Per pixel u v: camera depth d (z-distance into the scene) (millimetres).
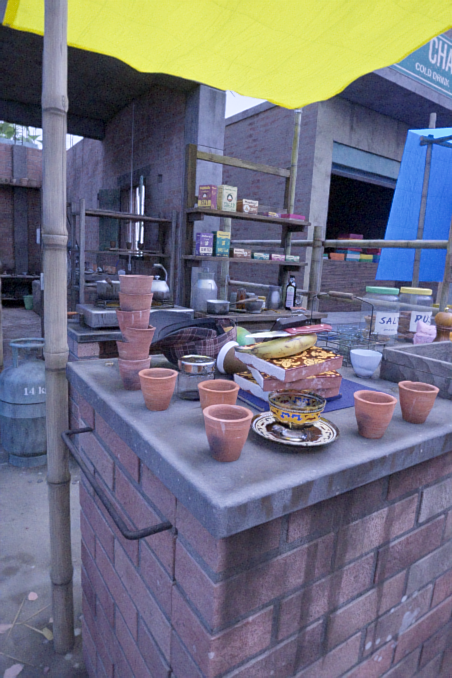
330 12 1862
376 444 654
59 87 939
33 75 4671
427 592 870
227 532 478
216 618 536
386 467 638
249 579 555
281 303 3194
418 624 876
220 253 2860
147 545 710
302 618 637
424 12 1987
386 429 718
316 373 786
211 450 573
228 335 984
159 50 2168
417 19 2043
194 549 569
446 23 2104
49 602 1353
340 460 593
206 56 2186
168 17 1884
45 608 1328
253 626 579
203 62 2250
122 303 810
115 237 5876
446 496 837
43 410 2157
